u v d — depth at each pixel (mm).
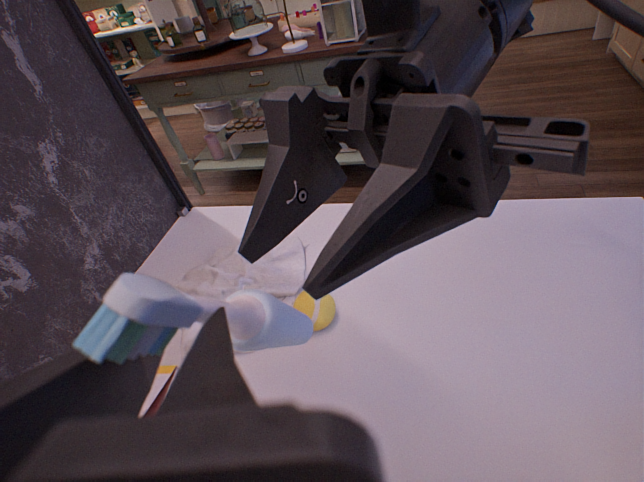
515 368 470
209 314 105
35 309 580
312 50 1585
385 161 137
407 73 145
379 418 458
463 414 442
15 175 551
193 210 905
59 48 612
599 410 417
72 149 635
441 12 162
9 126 542
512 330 509
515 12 181
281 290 617
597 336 479
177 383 63
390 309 575
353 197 2062
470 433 426
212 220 856
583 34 3142
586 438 400
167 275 742
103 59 675
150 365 98
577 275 553
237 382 61
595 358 460
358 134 165
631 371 440
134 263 766
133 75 1909
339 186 211
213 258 721
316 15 1880
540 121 129
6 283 541
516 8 180
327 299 544
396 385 484
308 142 184
